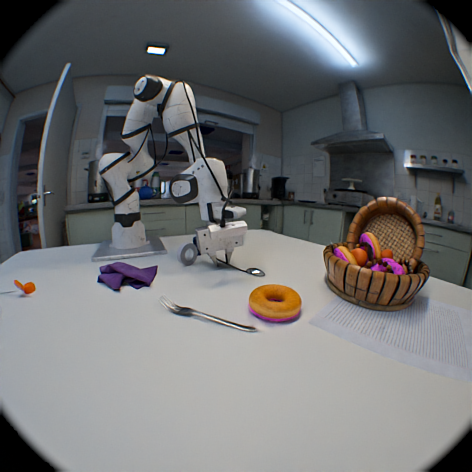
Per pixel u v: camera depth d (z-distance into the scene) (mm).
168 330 266
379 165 1653
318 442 88
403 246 396
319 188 2441
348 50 942
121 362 177
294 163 2754
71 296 292
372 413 102
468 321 155
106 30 520
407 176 1397
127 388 140
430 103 869
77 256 542
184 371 189
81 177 1429
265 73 1671
